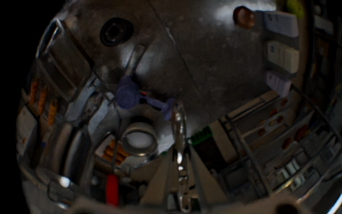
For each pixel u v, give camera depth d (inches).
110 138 17.89
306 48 43.38
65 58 4.89
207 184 2.39
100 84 10.75
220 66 15.61
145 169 90.52
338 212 22.63
